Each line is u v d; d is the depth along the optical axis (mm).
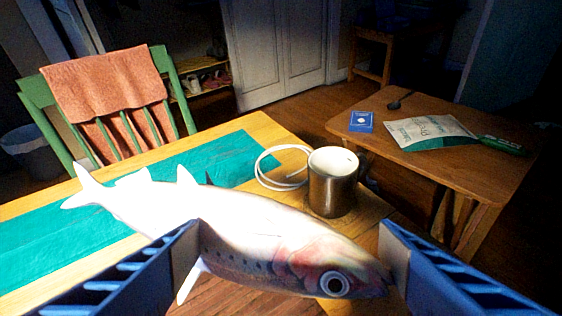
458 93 1788
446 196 1114
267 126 735
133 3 1776
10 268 454
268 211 147
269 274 143
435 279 97
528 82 2078
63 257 464
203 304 391
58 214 539
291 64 2342
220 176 594
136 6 1768
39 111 751
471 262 1217
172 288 122
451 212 1140
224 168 614
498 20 1552
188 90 2341
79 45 1343
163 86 910
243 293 400
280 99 2479
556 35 1901
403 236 128
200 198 164
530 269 1178
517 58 1840
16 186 1789
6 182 1826
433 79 2600
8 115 1762
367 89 2525
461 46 2520
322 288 134
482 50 1632
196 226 151
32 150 1667
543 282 1134
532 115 2051
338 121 883
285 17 2098
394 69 2563
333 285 131
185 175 173
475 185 641
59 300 82
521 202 1449
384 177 1651
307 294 139
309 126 2118
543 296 1093
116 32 2205
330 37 2373
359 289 130
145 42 2345
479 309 75
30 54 1415
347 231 471
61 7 1260
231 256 152
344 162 486
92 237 492
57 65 740
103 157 937
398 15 2313
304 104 2384
